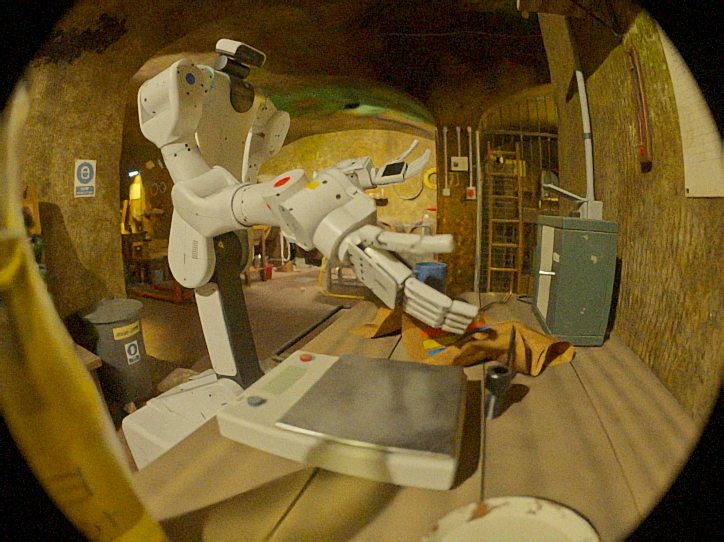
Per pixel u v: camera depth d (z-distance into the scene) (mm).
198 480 236
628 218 510
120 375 1488
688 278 297
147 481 217
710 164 226
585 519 163
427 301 378
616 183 562
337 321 699
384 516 212
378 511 218
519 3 530
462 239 3727
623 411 293
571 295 491
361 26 2716
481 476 249
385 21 2615
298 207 442
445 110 3474
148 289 4234
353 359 411
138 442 848
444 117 3526
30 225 1082
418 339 539
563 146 957
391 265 389
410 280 381
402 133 6373
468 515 191
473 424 332
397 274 384
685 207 303
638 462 202
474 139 3507
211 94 715
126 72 1633
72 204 1463
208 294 866
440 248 304
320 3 2288
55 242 1367
